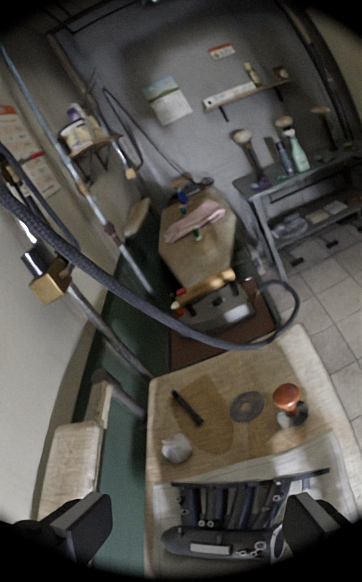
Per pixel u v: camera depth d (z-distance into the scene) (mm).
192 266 1032
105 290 963
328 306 1669
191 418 515
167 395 598
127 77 1697
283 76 1579
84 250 937
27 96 781
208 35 1506
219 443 438
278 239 1925
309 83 1682
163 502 370
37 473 351
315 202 2075
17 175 551
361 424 948
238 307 680
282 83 1594
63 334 646
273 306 1096
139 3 1308
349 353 1310
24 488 302
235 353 605
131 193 1895
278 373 503
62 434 395
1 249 544
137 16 1387
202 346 704
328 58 1516
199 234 1195
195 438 470
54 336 610
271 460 360
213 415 497
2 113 671
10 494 268
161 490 395
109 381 547
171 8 1353
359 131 1861
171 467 435
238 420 459
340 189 2170
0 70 697
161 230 1537
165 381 638
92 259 967
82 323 746
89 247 982
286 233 1914
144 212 1349
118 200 1546
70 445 367
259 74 1682
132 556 365
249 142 1649
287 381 477
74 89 1620
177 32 1492
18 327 509
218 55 1604
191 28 1470
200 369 618
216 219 1266
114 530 397
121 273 1160
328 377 435
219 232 1153
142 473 626
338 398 391
